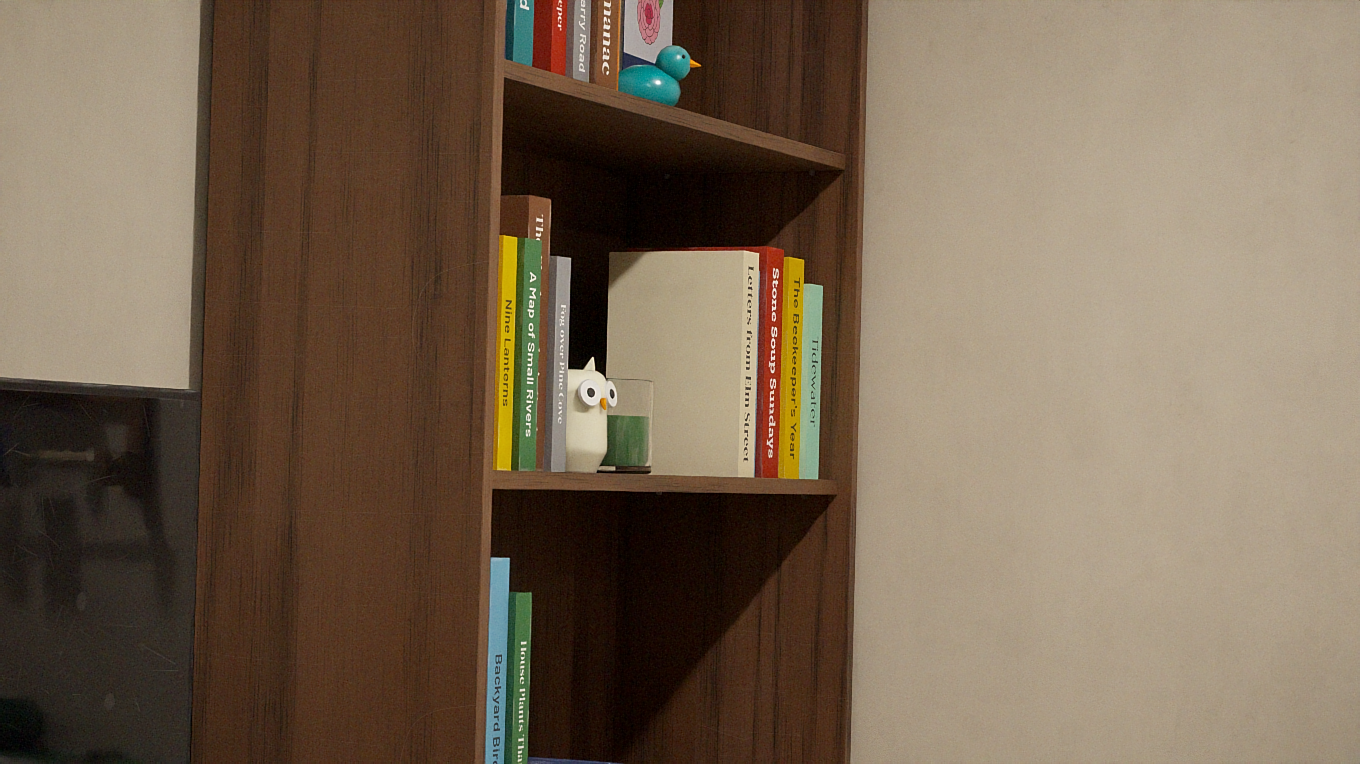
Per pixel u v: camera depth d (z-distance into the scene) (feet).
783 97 10.513
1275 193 9.850
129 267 8.210
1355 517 9.691
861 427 10.460
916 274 10.393
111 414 7.115
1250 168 9.890
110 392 7.114
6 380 6.768
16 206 7.769
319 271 8.283
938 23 10.395
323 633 8.229
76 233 7.997
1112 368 10.069
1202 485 9.917
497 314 8.338
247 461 8.361
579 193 10.438
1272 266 9.844
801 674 10.393
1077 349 10.126
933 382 10.349
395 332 8.167
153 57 8.301
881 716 10.383
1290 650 9.766
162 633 7.307
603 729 10.639
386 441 8.165
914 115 10.420
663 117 9.103
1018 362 10.216
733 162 10.240
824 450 10.389
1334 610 9.708
